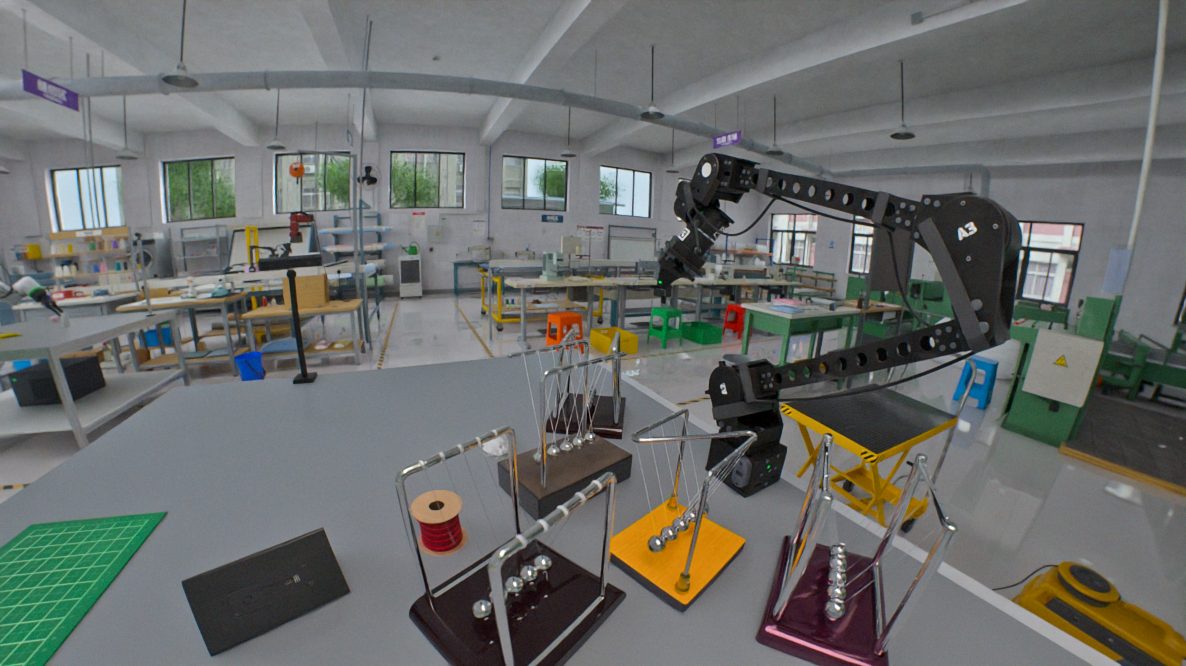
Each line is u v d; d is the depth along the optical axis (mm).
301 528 397
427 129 7617
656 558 389
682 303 8162
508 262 4513
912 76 3622
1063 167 4444
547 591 340
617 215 10186
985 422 2304
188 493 403
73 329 1547
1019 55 2499
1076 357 1618
